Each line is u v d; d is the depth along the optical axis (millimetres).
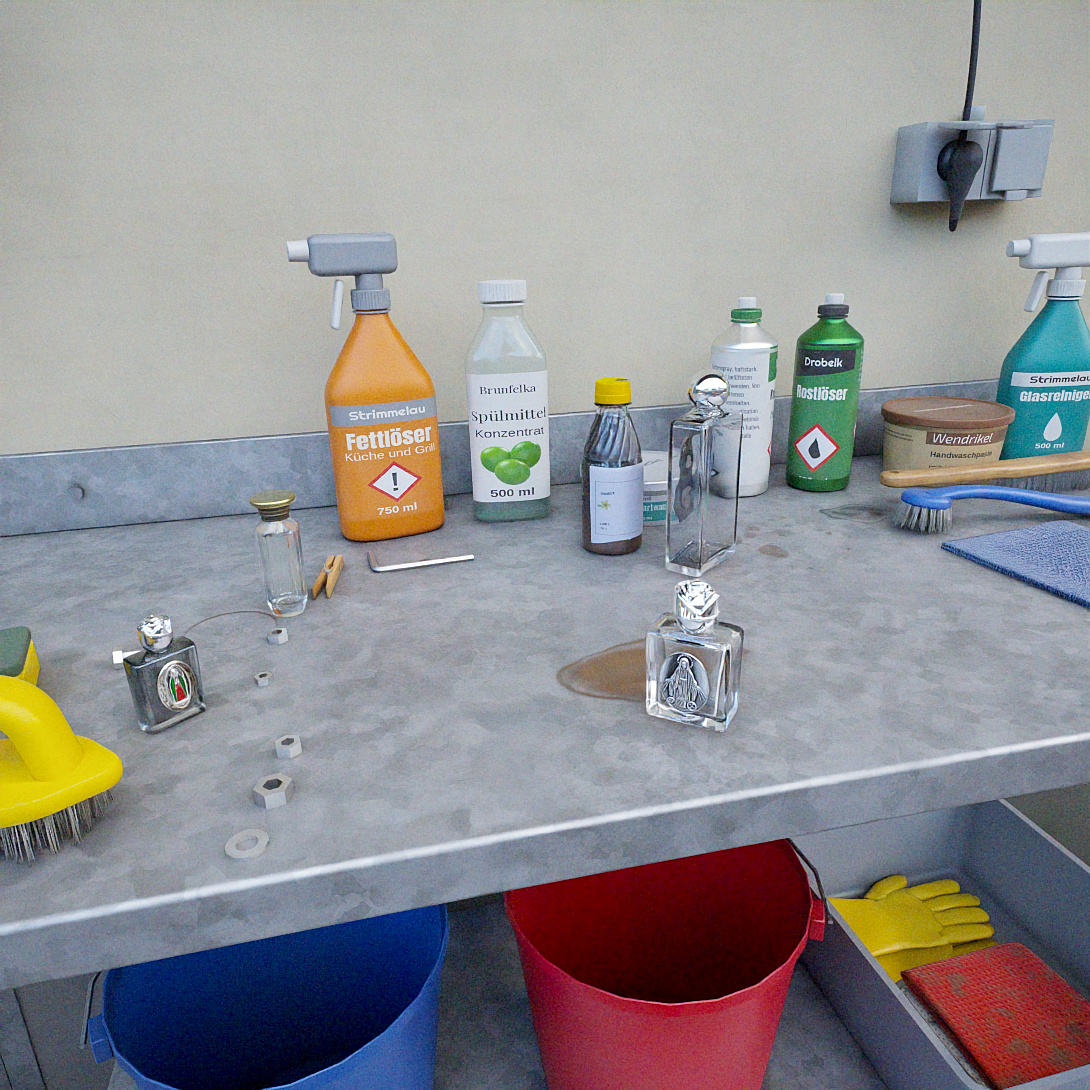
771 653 555
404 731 481
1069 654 543
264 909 379
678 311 909
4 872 385
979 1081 817
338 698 518
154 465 834
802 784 427
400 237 822
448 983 985
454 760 453
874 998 843
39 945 360
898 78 877
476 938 1046
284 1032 880
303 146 777
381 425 744
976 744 454
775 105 858
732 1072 705
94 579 715
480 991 973
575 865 411
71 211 755
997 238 964
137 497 841
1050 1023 856
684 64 826
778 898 811
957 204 869
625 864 418
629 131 836
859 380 850
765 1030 710
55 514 829
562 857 407
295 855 388
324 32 751
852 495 868
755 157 872
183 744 476
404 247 826
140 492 840
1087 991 945
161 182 762
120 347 801
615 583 672
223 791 435
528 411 784
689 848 424
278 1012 873
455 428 888
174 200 769
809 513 819
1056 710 483
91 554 772
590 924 924
